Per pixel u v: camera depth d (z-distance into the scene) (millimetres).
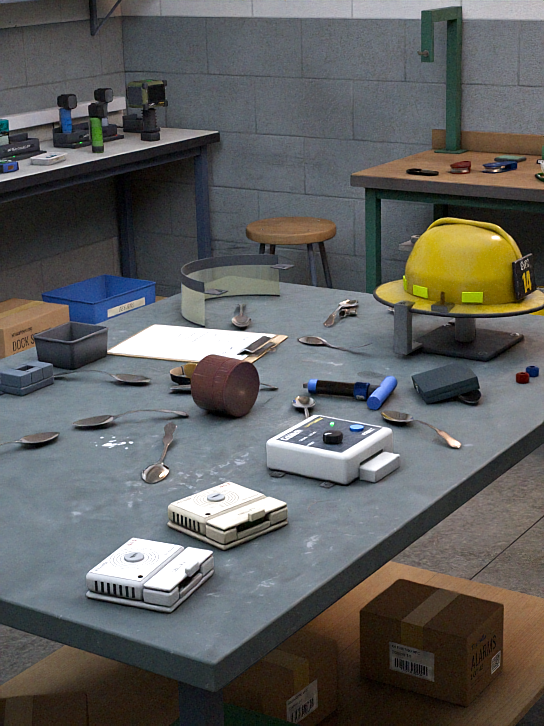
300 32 5370
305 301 3254
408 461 2274
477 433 2388
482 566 3861
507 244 2763
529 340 2903
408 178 4597
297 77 5430
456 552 3950
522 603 3211
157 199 5956
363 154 5356
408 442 2356
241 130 5632
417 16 5087
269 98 5521
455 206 5203
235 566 1920
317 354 2852
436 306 2738
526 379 2633
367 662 2901
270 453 2241
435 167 4778
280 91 5485
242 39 5518
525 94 4941
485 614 2843
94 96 5458
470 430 2403
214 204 5800
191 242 5917
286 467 2231
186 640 1725
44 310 5139
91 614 1798
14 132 5355
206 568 1872
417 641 2817
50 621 1807
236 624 1761
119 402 2599
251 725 2485
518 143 4978
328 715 2781
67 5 5535
